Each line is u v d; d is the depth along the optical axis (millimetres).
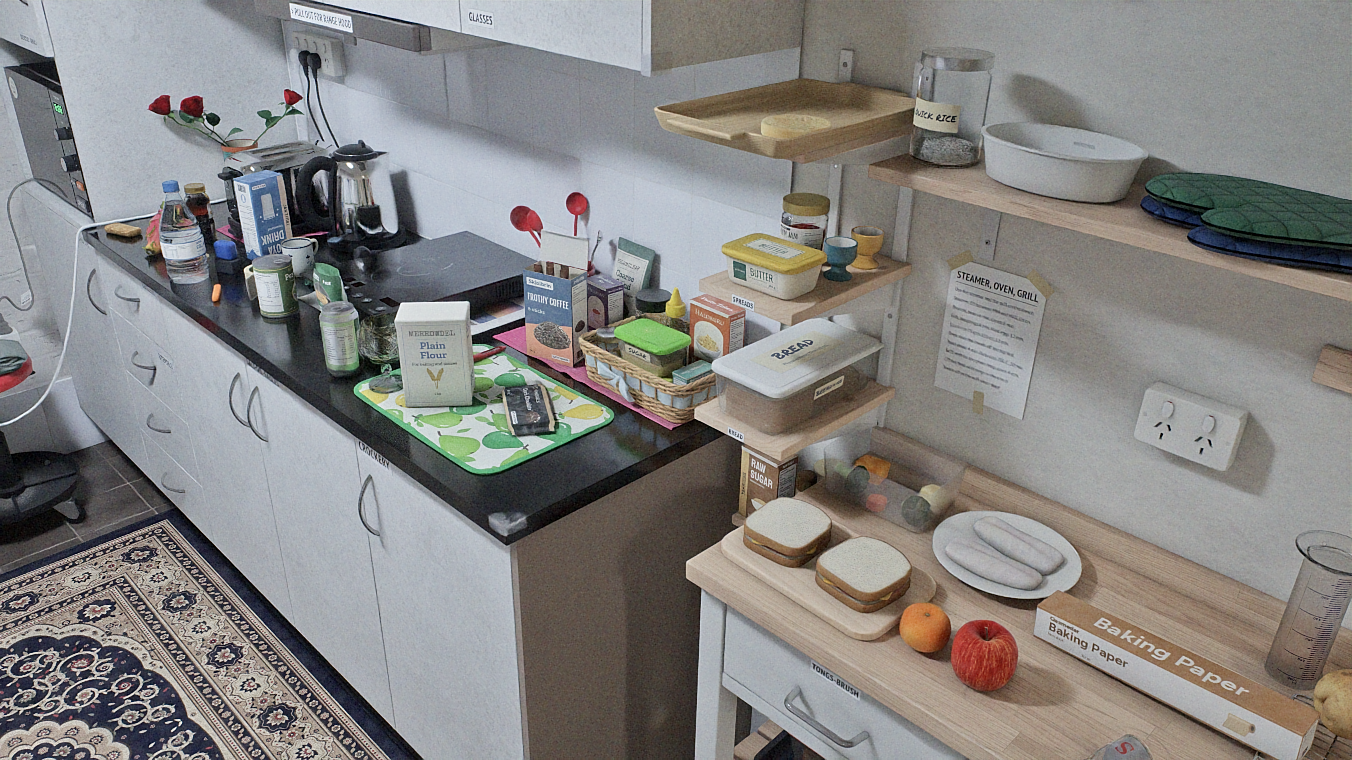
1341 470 1202
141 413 2747
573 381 1851
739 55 1467
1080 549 1461
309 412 1890
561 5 1440
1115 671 1216
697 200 1811
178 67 2569
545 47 1493
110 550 2836
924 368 1584
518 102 2090
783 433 1499
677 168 1822
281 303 2063
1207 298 1250
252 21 2658
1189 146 1211
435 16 1664
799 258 1393
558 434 1670
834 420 1536
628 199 1942
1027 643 1283
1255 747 1108
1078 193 1176
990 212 1417
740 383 1479
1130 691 1212
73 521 2951
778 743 1638
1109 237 1125
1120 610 1343
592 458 1617
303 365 1888
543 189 2121
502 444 1639
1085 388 1402
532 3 1483
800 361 1524
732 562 1419
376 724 2296
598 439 1670
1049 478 1486
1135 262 1299
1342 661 1251
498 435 1663
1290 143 1135
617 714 1815
